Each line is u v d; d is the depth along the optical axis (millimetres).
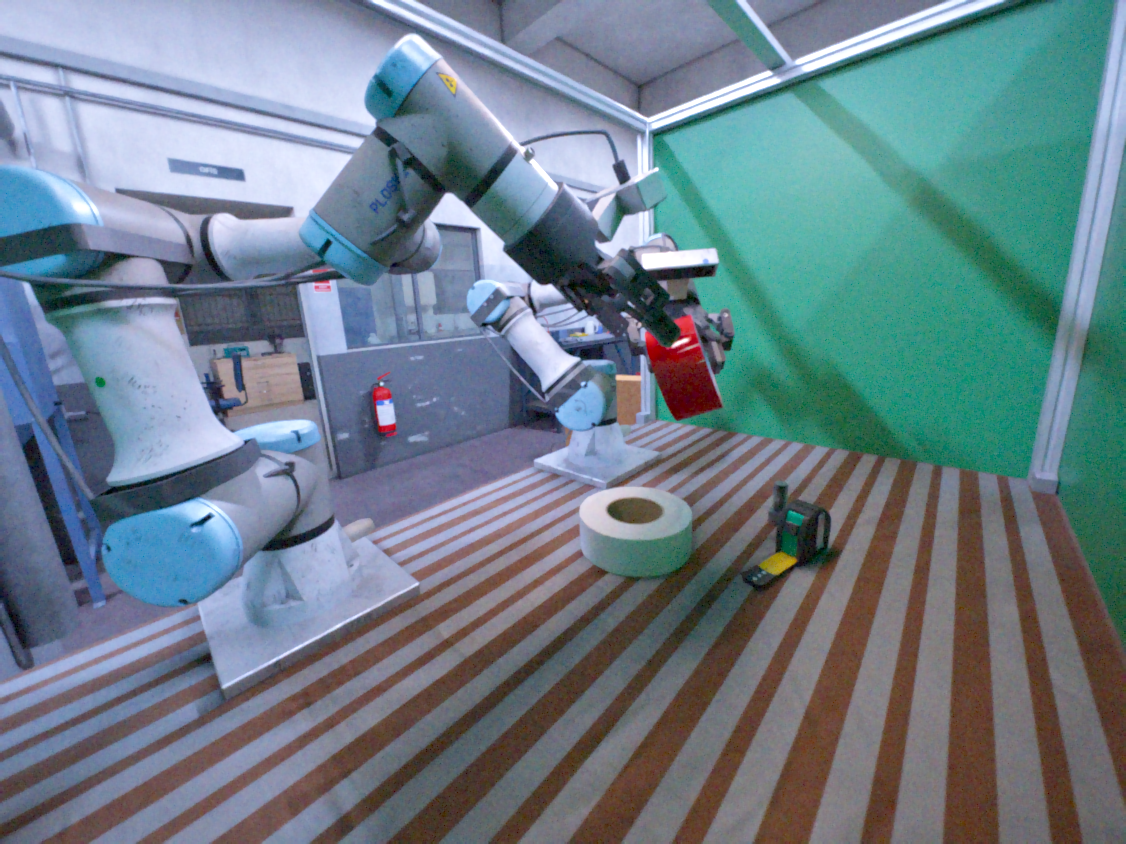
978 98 669
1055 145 623
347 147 3043
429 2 3400
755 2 4024
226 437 349
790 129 858
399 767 314
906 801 273
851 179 806
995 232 687
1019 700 334
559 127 4587
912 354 794
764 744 316
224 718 360
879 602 454
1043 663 366
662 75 5266
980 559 514
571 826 272
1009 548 532
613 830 268
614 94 5181
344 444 3326
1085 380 603
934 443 797
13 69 1969
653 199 343
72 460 2192
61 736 347
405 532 664
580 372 712
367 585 509
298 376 6430
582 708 354
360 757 323
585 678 383
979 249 704
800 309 912
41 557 859
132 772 317
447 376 3933
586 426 716
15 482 823
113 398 299
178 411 321
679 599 479
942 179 718
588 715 348
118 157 2264
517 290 772
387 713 359
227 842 270
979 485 707
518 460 3543
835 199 830
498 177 304
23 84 1997
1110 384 505
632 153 5575
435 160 290
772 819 269
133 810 290
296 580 450
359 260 298
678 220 1063
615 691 368
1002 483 709
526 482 832
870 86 758
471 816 280
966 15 641
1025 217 660
